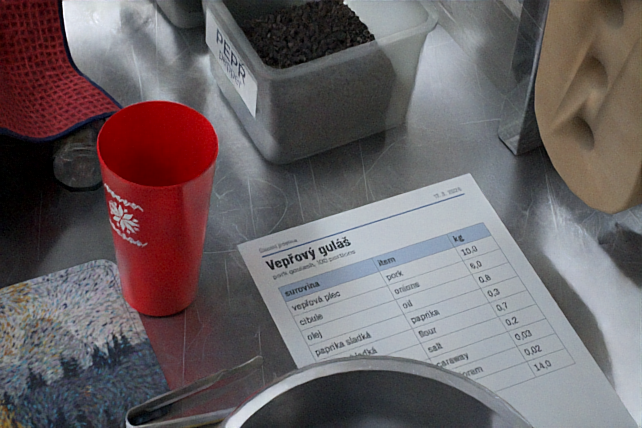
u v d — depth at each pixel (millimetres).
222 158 1189
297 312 1086
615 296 1109
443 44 1290
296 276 1108
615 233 1150
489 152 1204
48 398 1027
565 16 990
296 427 971
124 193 964
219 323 1078
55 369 1044
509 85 1167
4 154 1183
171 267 1028
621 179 1005
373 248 1130
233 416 923
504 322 1087
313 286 1103
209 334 1071
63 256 1115
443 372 950
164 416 1023
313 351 1063
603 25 952
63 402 1025
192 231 1007
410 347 1068
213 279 1105
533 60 1120
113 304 1084
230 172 1179
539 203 1169
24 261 1110
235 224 1142
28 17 1184
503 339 1076
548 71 1039
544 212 1162
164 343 1064
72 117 1147
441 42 1292
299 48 1187
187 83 1246
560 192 1177
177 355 1057
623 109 969
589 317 1094
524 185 1181
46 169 1174
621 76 956
